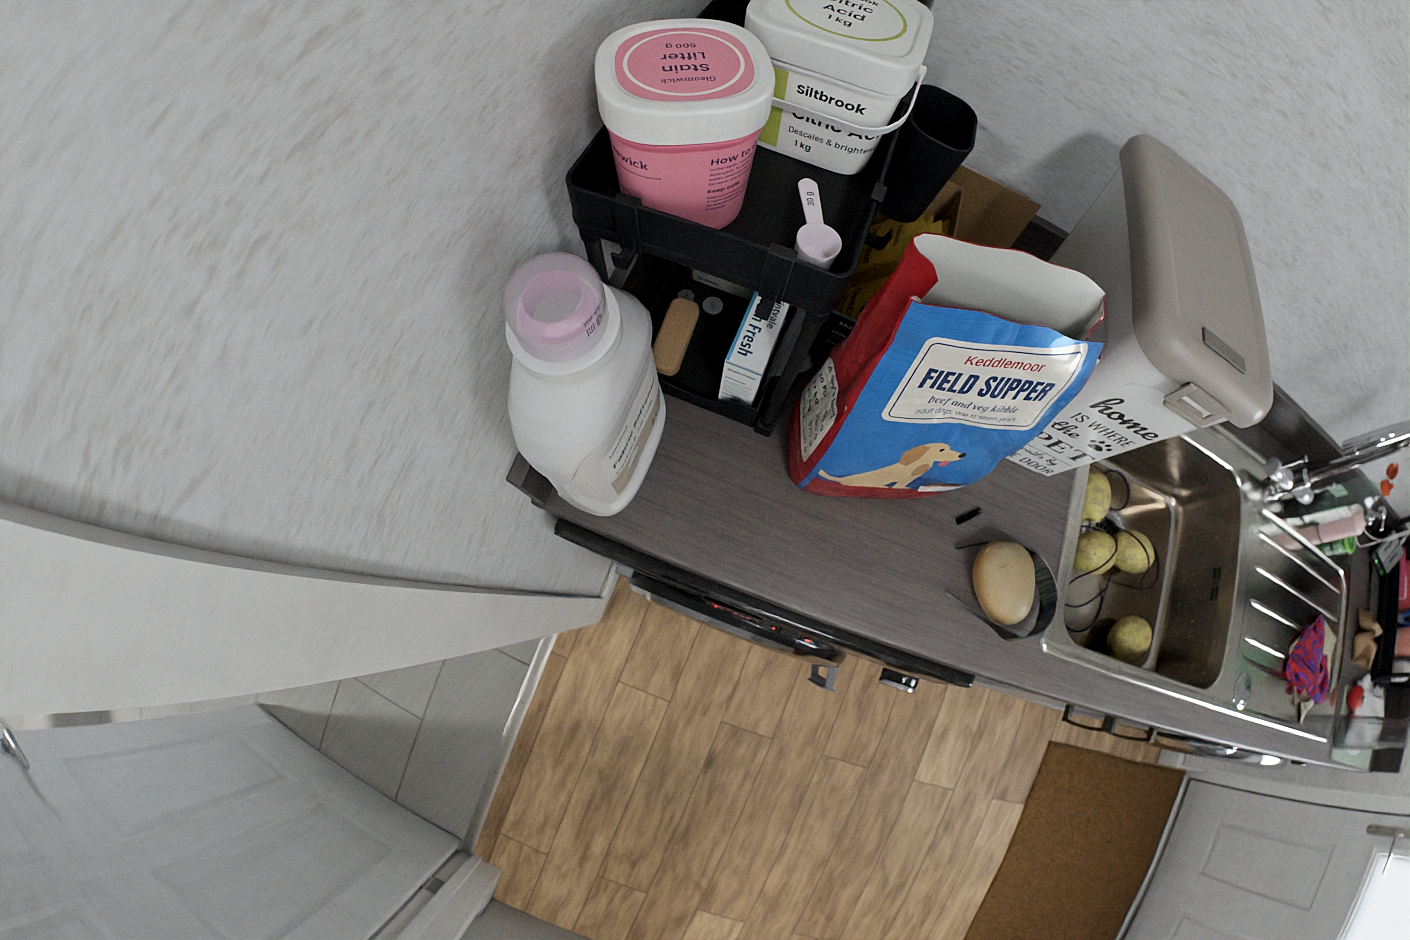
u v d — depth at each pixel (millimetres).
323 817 968
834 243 358
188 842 565
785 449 628
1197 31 284
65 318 80
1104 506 739
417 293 270
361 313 231
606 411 356
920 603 591
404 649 367
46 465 83
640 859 1260
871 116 329
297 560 239
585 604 1107
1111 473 827
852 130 337
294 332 191
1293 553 646
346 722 1289
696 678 1406
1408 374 371
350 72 152
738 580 587
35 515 78
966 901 1247
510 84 255
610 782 1316
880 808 1330
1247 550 633
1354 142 233
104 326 97
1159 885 1163
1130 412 414
